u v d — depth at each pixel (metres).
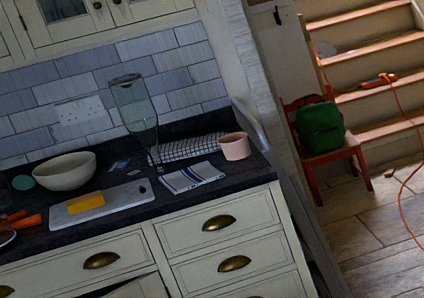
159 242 2.562
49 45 2.590
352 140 4.343
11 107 2.916
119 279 2.554
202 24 3.038
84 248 2.500
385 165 4.670
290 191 2.790
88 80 2.969
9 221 2.485
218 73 3.098
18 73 2.895
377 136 4.620
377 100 4.836
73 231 2.466
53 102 2.955
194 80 3.079
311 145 4.226
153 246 2.559
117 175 2.853
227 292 2.671
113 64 2.983
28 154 2.971
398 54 5.049
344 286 2.968
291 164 3.263
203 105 3.111
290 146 3.434
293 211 2.810
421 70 5.008
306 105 4.265
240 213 2.618
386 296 3.381
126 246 2.537
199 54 3.060
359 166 4.654
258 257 2.672
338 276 2.951
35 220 2.562
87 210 2.574
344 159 4.618
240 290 2.681
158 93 3.052
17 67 2.896
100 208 2.567
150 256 2.566
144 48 2.998
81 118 2.959
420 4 5.121
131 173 2.839
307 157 4.246
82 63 2.948
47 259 2.476
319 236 2.892
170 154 2.849
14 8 2.535
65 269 2.499
